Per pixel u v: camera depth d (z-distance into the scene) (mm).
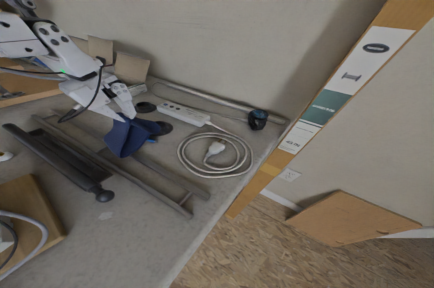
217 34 393
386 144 385
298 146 364
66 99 444
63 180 255
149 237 203
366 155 434
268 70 396
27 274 169
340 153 472
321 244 793
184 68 536
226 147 342
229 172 291
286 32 320
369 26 204
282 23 312
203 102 488
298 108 432
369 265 739
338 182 571
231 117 429
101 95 211
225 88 510
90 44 544
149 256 188
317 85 364
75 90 186
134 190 251
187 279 656
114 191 247
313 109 299
